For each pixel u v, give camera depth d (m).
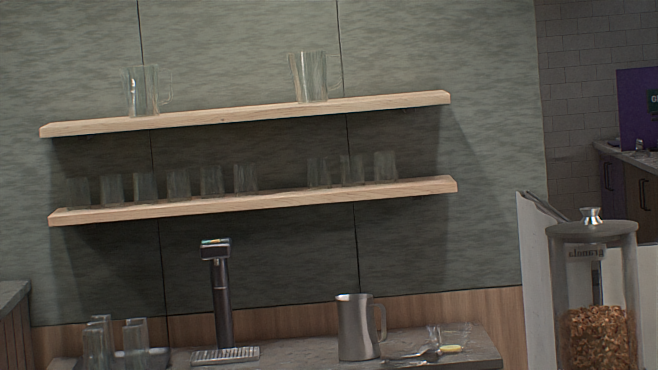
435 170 5.417
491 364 4.884
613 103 11.147
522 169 5.425
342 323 5.015
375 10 5.365
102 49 5.351
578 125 11.153
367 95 5.389
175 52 5.358
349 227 5.426
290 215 5.417
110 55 5.353
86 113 5.368
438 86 5.393
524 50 5.390
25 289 5.295
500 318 5.468
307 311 5.447
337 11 5.371
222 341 5.264
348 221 5.424
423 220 5.431
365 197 5.185
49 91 5.358
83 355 5.318
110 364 5.228
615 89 11.138
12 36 5.339
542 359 4.403
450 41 5.381
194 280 5.427
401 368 4.877
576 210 11.205
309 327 5.453
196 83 5.369
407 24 5.372
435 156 5.413
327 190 5.250
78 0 5.334
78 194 5.391
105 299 5.425
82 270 5.414
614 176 10.659
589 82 11.129
